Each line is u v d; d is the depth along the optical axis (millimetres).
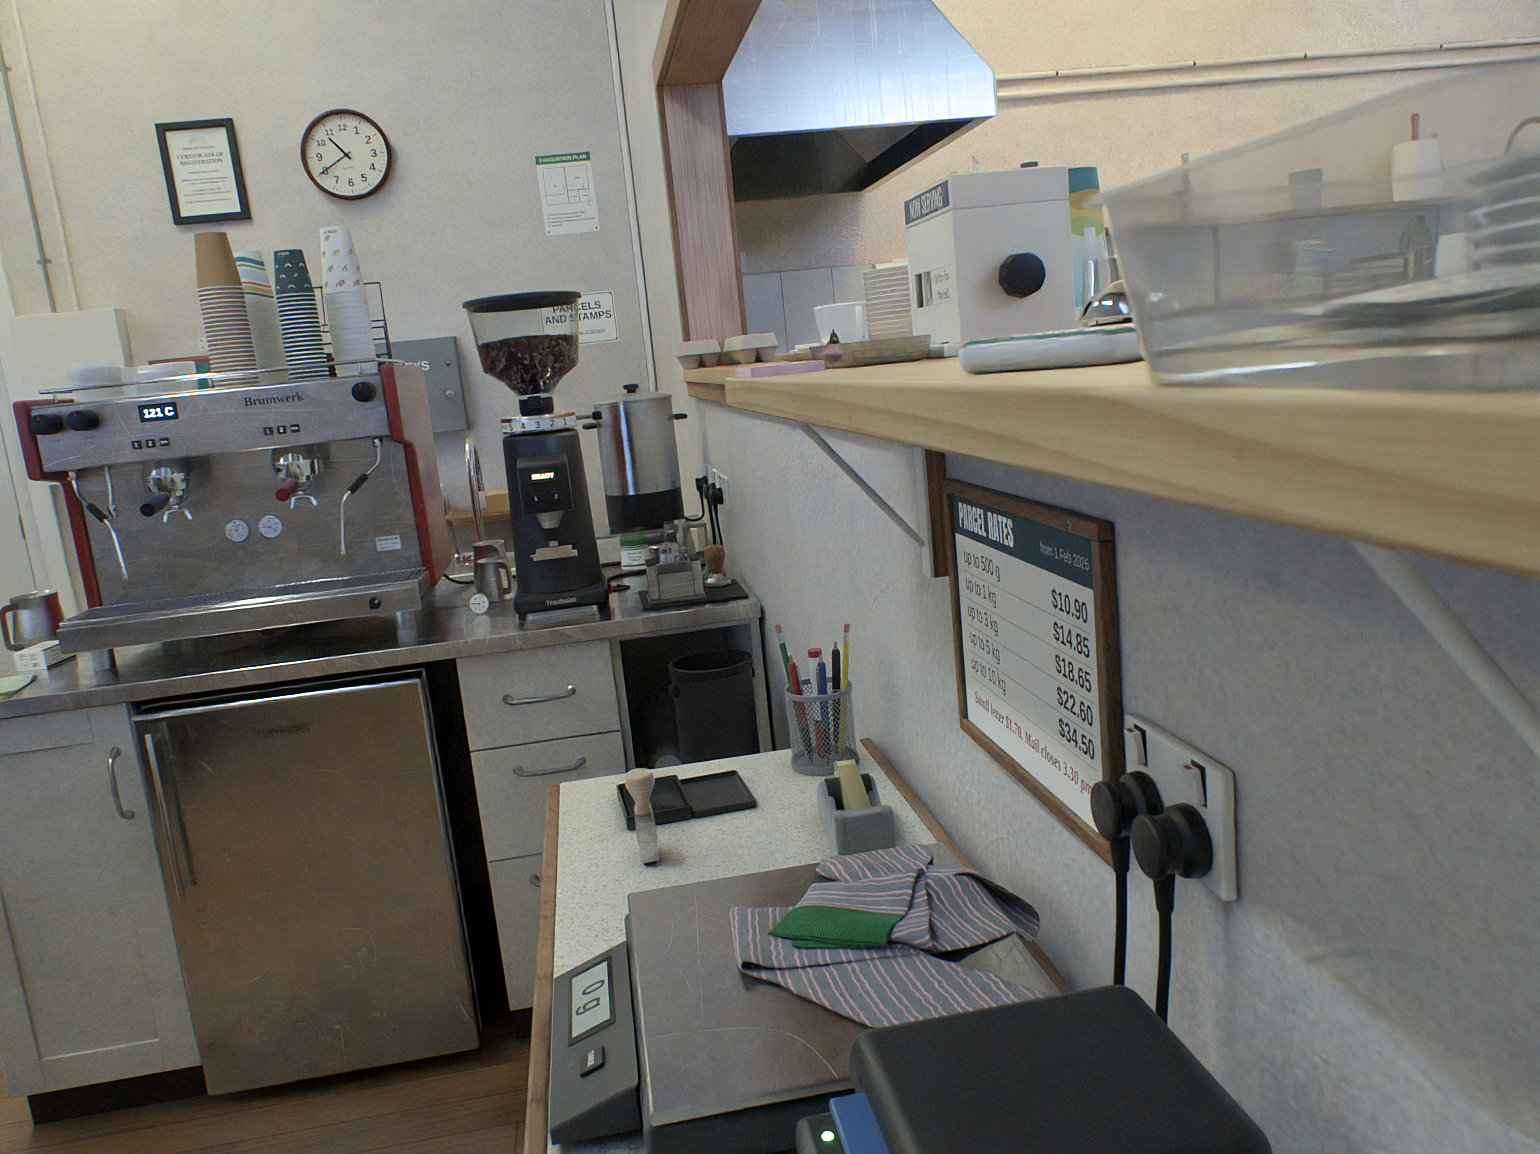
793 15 3214
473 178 4553
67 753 2286
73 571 4561
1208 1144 520
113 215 4376
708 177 3156
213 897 2349
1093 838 815
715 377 2513
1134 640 740
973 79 3319
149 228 4402
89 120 4311
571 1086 793
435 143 4510
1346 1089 572
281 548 2560
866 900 921
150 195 4384
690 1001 825
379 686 2332
